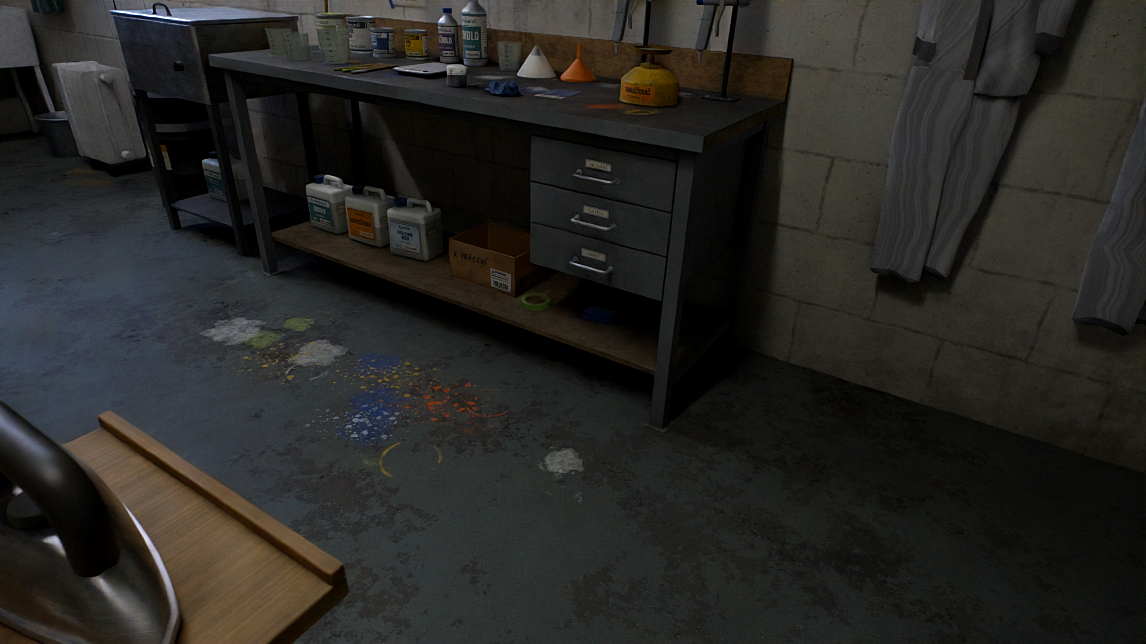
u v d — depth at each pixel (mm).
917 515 1751
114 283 2784
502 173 2797
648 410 2122
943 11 1698
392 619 1420
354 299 2733
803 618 1459
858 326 2223
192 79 2732
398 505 1716
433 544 1606
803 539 1663
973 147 1777
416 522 1667
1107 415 1927
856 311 2208
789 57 2019
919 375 2176
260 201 2769
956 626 1455
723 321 2315
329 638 1376
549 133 1849
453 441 1951
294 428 1978
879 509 1766
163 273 2886
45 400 2056
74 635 384
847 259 2158
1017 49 1636
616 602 1478
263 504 1702
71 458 375
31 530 401
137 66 2919
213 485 502
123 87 3975
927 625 1455
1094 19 1615
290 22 2945
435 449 1917
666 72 1882
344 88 2166
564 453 1922
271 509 1688
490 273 2431
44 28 4441
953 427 2100
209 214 3166
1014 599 1524
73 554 368
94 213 3500
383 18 2786
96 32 4106
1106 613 1499
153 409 2035
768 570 1573
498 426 2022
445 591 1488
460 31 2601
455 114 2005
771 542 1650
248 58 2439
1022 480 1889
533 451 1924
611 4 2257
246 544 468
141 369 2225
